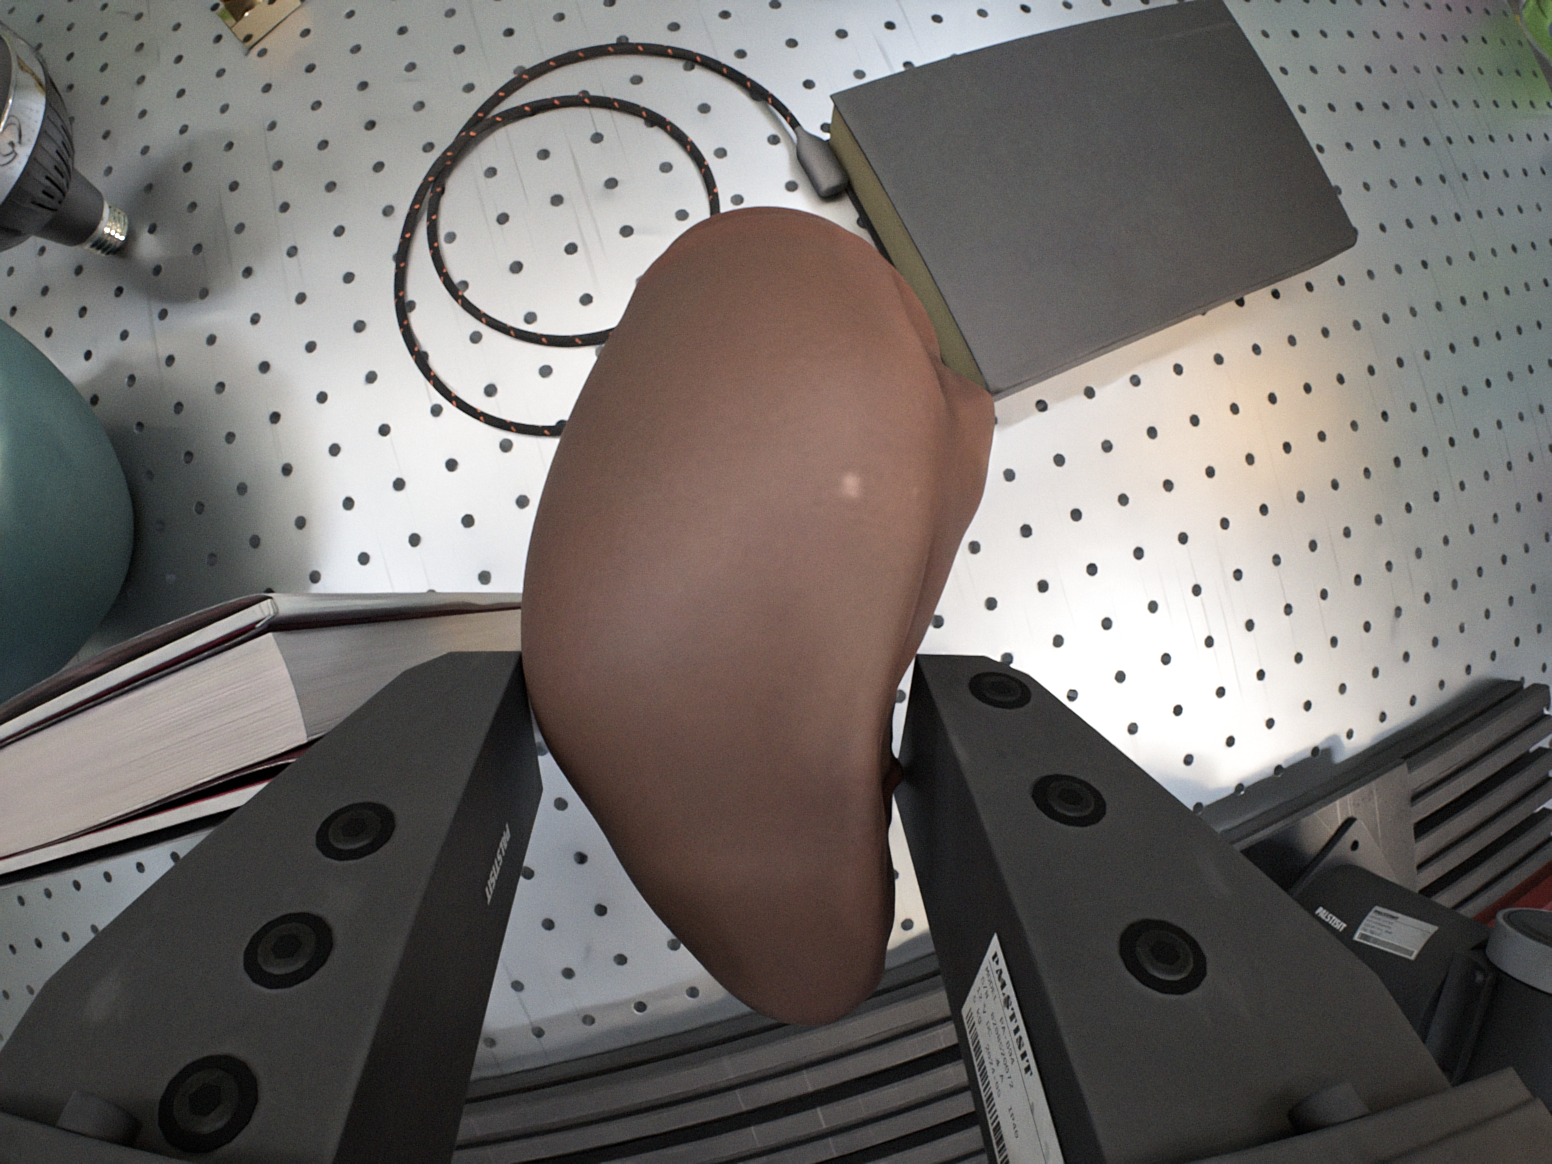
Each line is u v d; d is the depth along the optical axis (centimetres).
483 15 29.5
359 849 6.7
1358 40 31.7
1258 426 32.0
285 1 28.1
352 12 29.4
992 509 31.5
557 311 30.3
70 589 22.0
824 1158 29.0
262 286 29.5
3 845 11.4
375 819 7.0
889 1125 29.1
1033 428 31.4
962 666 10.0
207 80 28.8
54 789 11.4
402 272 29.5
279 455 29.9
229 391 29.6
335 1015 5.1
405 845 6.8
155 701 11.5
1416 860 30.3
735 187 30.5
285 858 6.5
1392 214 32.1
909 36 30.6
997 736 8.7
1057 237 27.7
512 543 30.5
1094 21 27.4
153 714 11.5
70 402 22.2
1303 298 31.9
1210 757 32.4
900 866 31.8
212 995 5.1
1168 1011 5.4
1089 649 31.9
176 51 28.6
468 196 29.9
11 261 28.5
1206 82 27.8
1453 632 33.0
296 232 29.5
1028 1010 5.9
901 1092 29.1
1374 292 32.2
